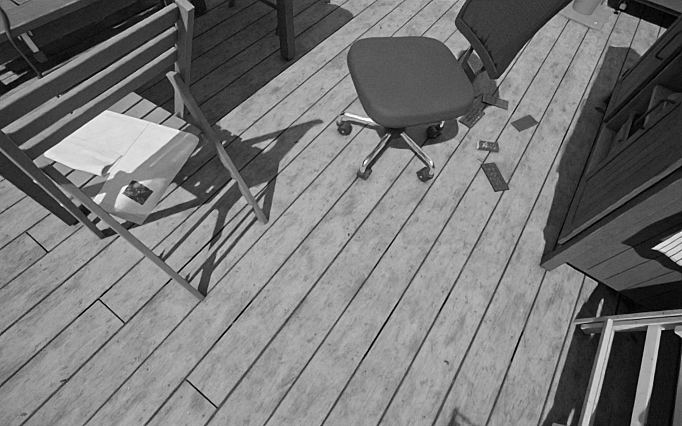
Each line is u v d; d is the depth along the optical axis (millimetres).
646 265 1109
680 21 1520
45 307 1178
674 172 951
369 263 1359
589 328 1218
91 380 1077
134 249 1311
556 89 2027
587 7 2437
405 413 1100
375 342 1207
